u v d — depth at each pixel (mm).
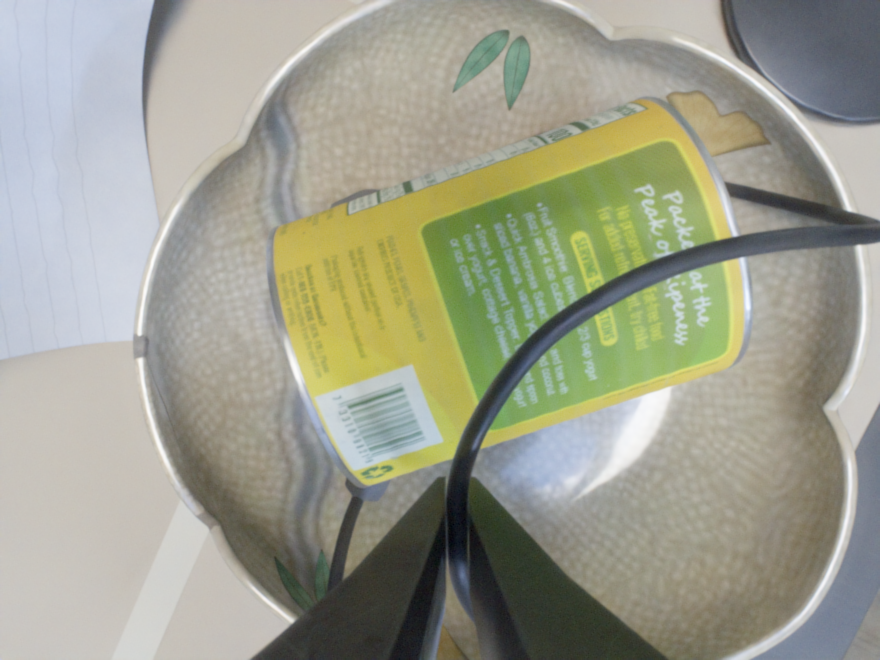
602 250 134
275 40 220
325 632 74
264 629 229
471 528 106
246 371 203
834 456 165
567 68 187
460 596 120
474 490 115
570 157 143
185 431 184
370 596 82
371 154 203
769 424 189
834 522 162
